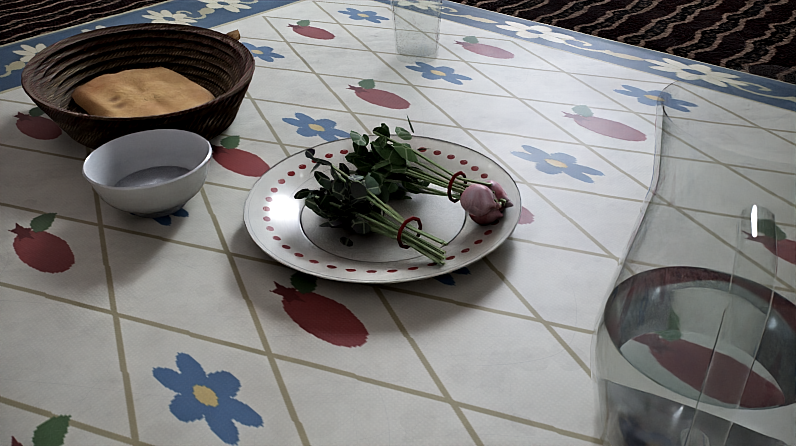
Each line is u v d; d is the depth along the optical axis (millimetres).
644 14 1086
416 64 939
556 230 613
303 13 1132
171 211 651
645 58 934
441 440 432
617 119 788
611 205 644
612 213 633
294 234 601
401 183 633
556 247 593
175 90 830
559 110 811
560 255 583
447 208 637
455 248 573
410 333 511
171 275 576
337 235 607
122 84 852
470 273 567
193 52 906
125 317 534
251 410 456
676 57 935
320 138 770
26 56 1004
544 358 487
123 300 551
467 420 444
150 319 531
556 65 923
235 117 819
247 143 764
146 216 647
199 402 463
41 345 512
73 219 649
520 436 433
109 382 479
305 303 542
